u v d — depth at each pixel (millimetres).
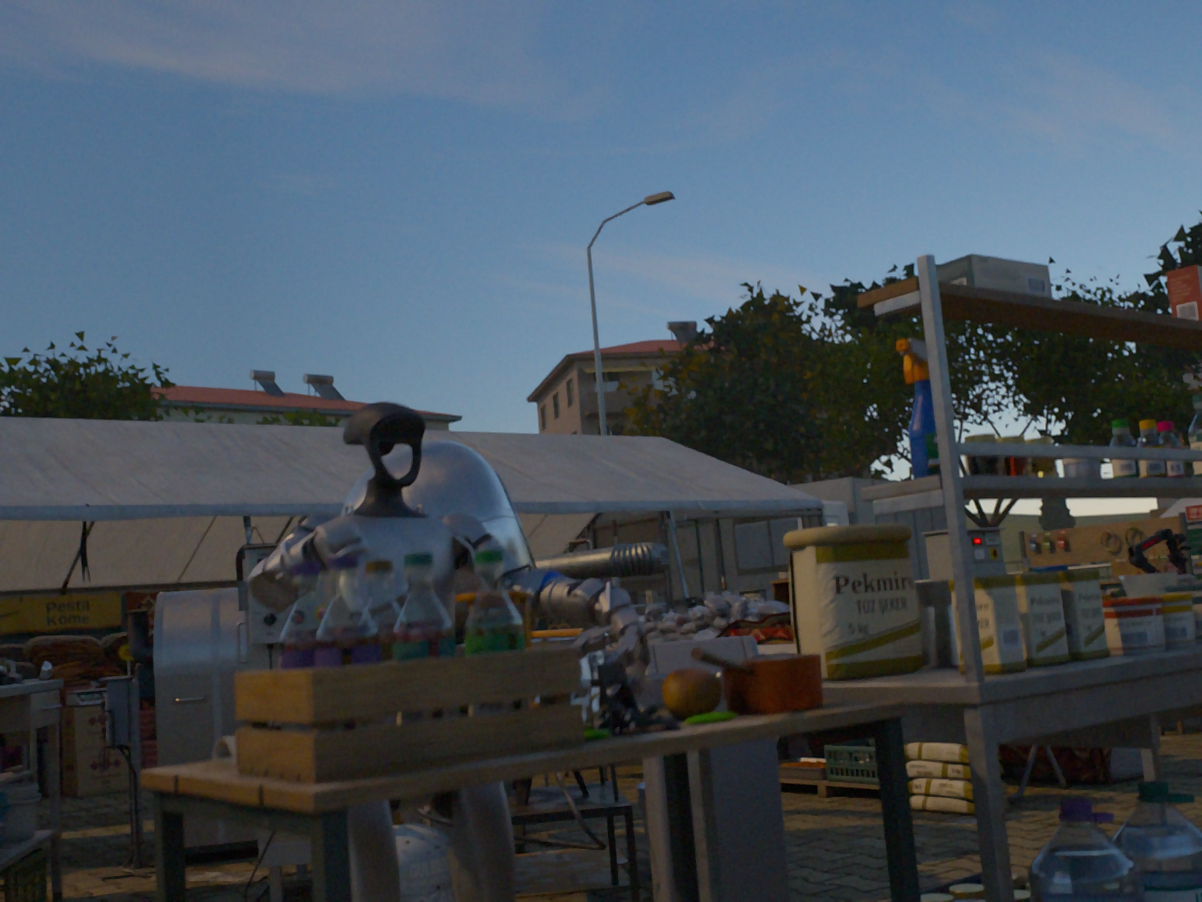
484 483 4745
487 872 2089
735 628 6719
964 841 4848
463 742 1454
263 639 4430
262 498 9572
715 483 13086
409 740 1418
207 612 5941
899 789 1828
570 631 3640
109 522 12370
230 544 13431
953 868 4389
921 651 2184
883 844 4915
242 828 5741
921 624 2312
